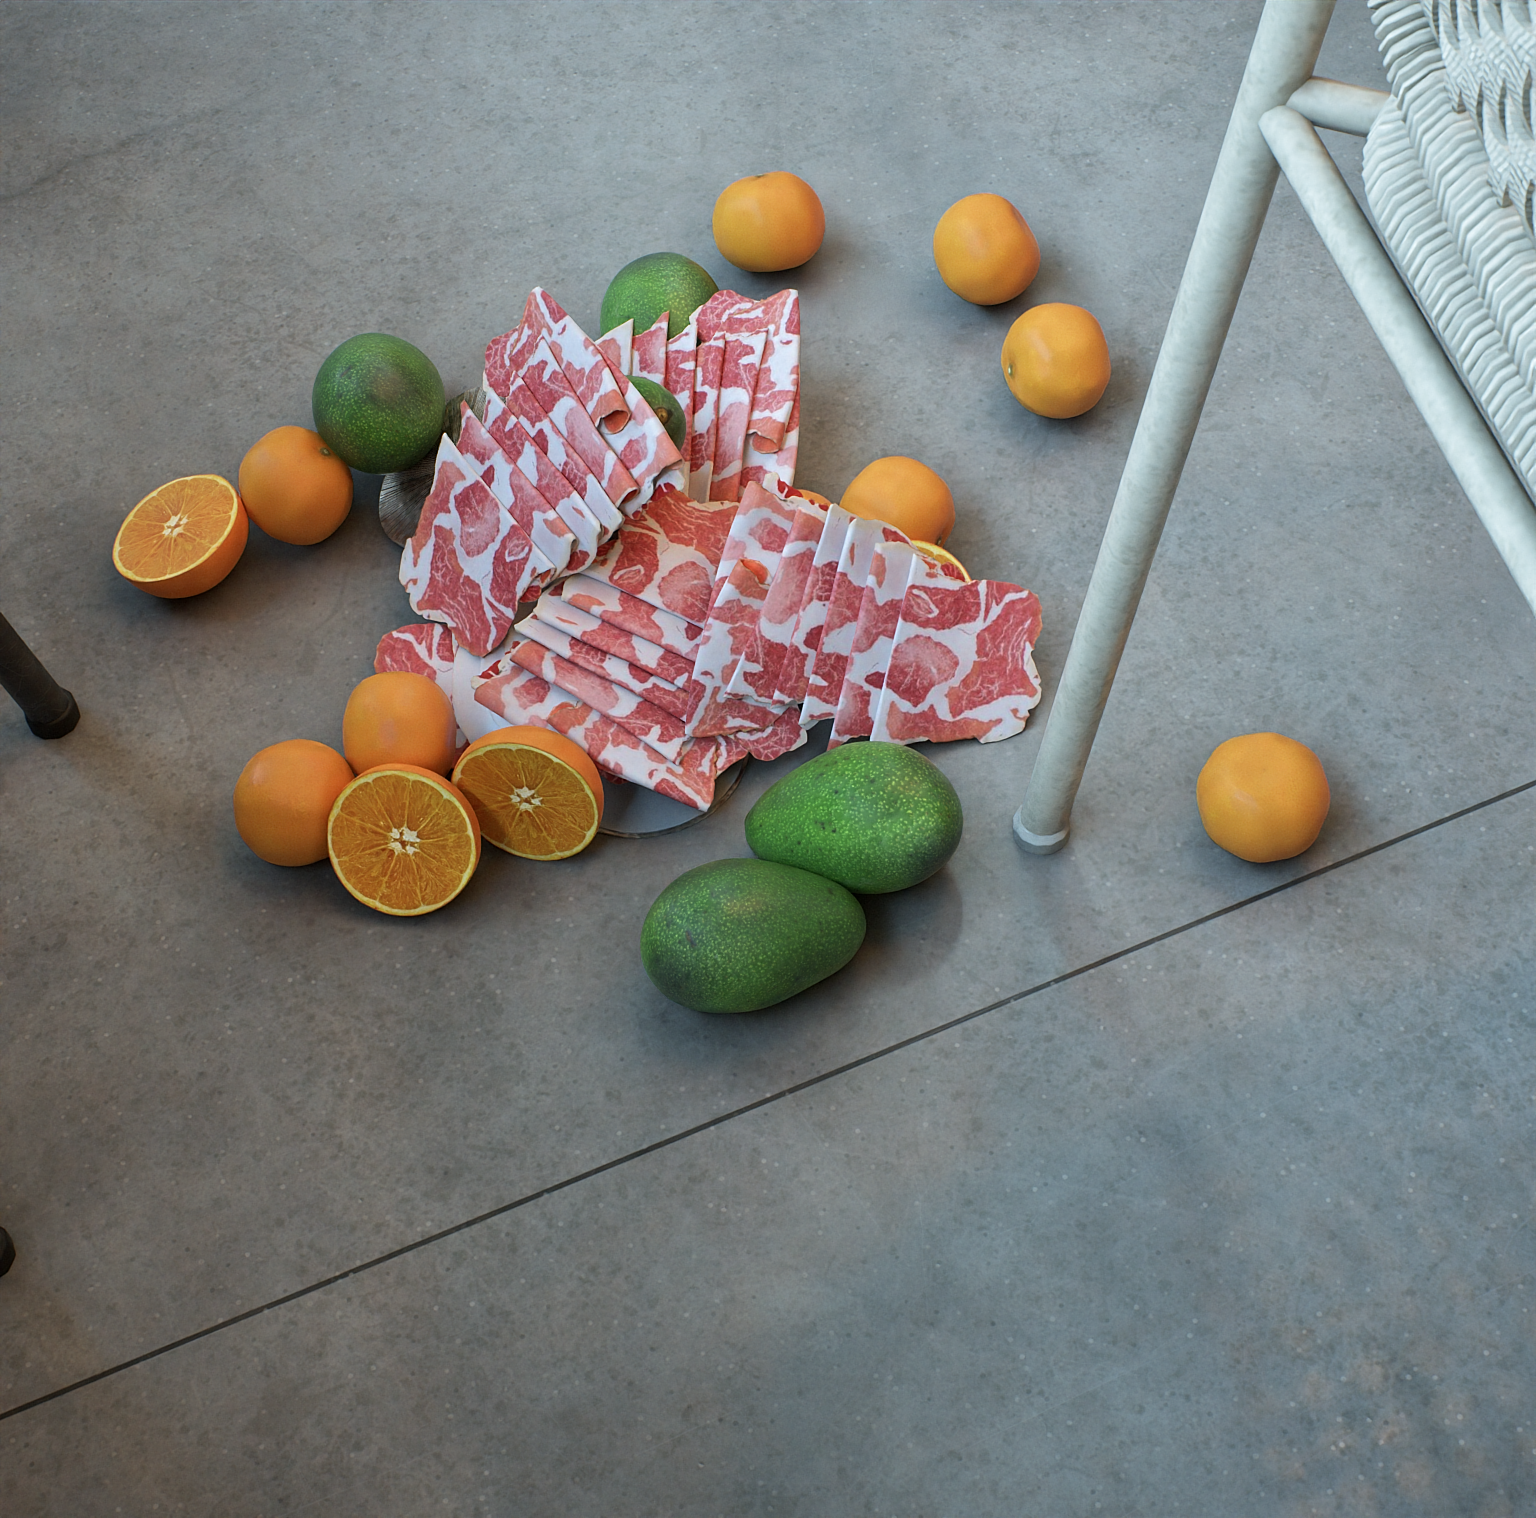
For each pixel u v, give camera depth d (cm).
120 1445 109.6
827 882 117.4
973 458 137.1
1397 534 132.3
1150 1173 113.3
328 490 133.4
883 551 123.4
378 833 121.7
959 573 125.2
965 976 119.5
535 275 147.1
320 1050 119.7
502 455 127.4
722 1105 116.6
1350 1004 117.3
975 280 139.5
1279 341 140.3
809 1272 111.8
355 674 131.9
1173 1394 107.6
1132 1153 113.9
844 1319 110.5
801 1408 108.4
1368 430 136.3
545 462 125.8
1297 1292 109.7
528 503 126.5
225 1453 109.0
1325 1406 106.9
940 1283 111.1
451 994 120.9
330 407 132.8
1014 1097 115.8
